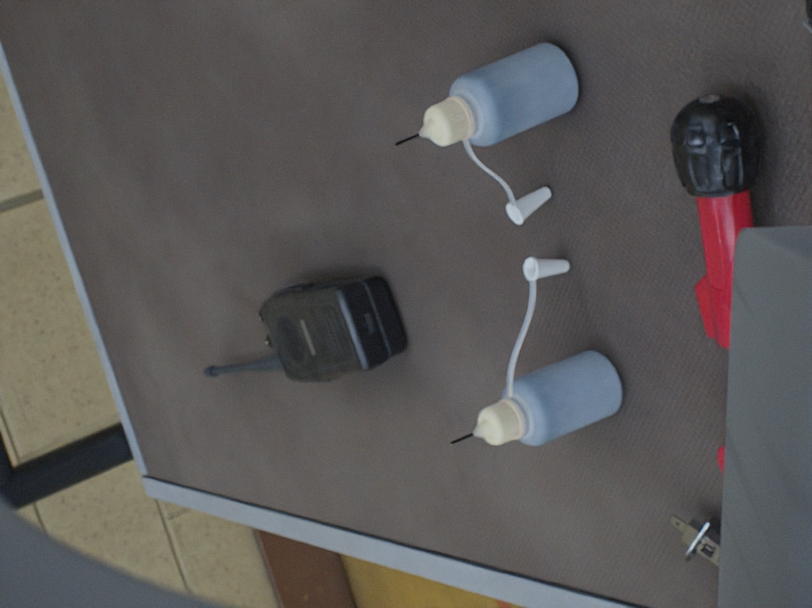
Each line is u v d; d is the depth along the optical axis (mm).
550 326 711
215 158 961
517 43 658
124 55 1028
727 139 536
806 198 546
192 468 1196
